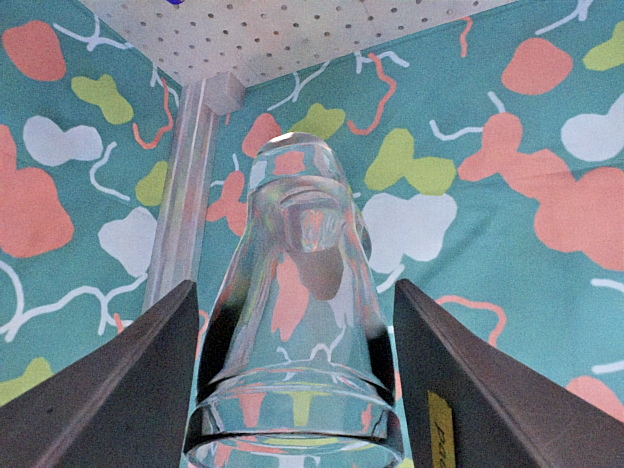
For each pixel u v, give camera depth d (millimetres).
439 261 339
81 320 373
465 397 56
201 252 473
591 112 317
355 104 432
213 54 470
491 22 385
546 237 306
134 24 430
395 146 393
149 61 481
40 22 364
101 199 405
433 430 67
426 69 404
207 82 507
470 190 345
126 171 436
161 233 457
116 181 423
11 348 316
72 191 378
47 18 370
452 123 372
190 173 470
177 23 427
